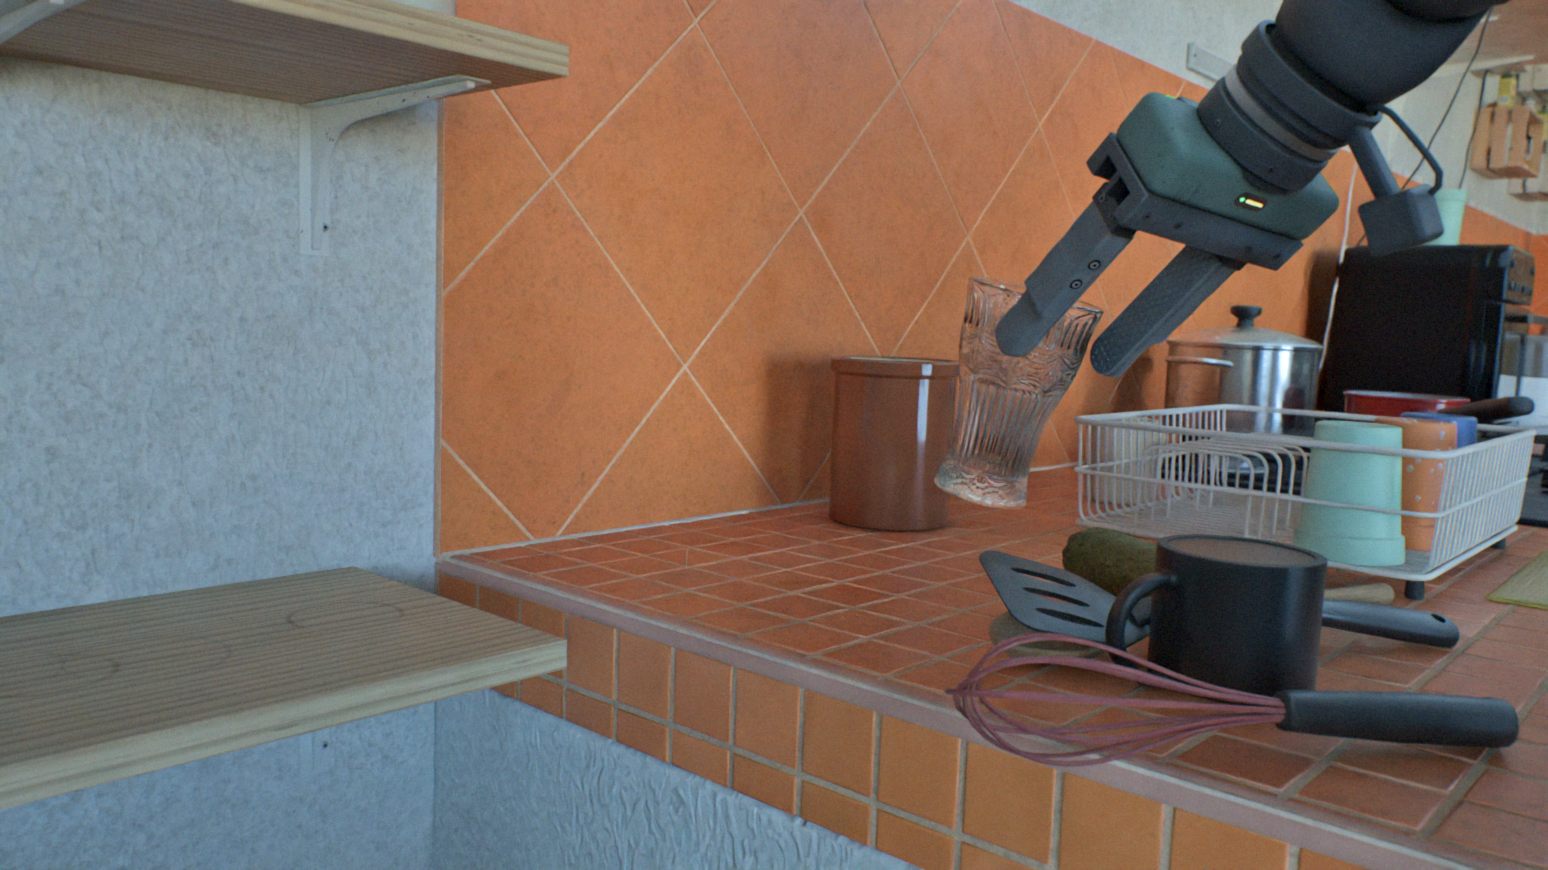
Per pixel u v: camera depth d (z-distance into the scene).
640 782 0.740
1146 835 0.513
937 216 1.334
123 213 0.706
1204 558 0.610
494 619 0.713
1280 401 1.499
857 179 1.218
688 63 1.025
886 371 1.046
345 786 0.854
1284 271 2.212
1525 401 1.223
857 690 0.620
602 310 0.980
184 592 0.748
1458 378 2.117
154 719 0.524
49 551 0.694
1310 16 0.489
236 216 0.756
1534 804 0.491
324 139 0.773
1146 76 1.697
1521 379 2.306
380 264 0.835
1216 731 0.567
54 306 0.683
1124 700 0.501
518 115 0.899
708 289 1.071
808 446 1.200
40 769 0.476
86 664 0.597
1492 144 3.239
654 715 0.730
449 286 0.869
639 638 0.734
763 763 0.669
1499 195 3.620
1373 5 0.482
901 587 0.844
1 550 0.675
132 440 0.722
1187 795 0.500
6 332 0.667
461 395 0.885
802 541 1.002
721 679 0.687
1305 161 0.523
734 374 1.107
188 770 0.768
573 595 0.784
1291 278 2.245
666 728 0.722
